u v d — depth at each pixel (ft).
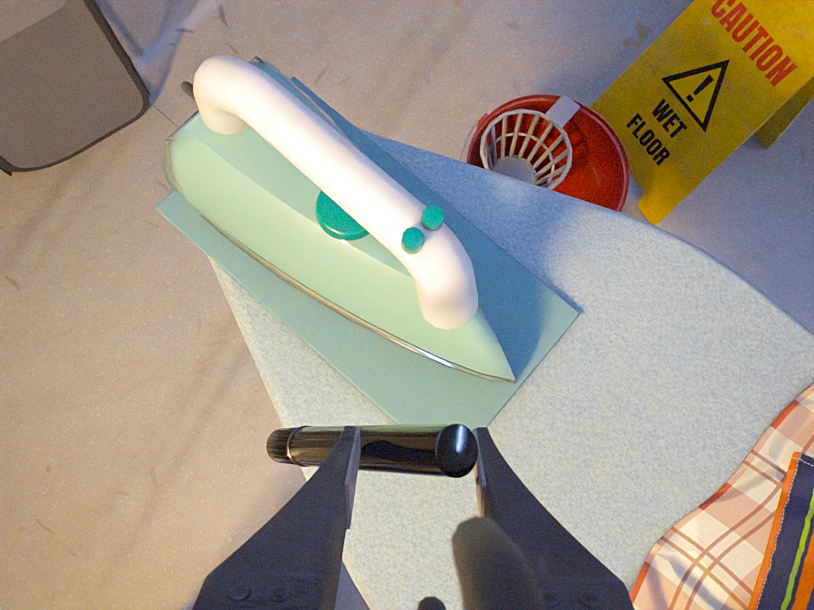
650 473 1.537
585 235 1.660
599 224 1.668
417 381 1.539
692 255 1.662
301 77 4.911
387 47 5.002
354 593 4.137
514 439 1.539
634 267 1.648
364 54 4.979
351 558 1.468
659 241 1.666
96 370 4.365
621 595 0.447
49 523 4.139
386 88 4.925
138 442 4.276
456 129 4.878
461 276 1.188
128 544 4.135
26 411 4.284
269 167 1.373
